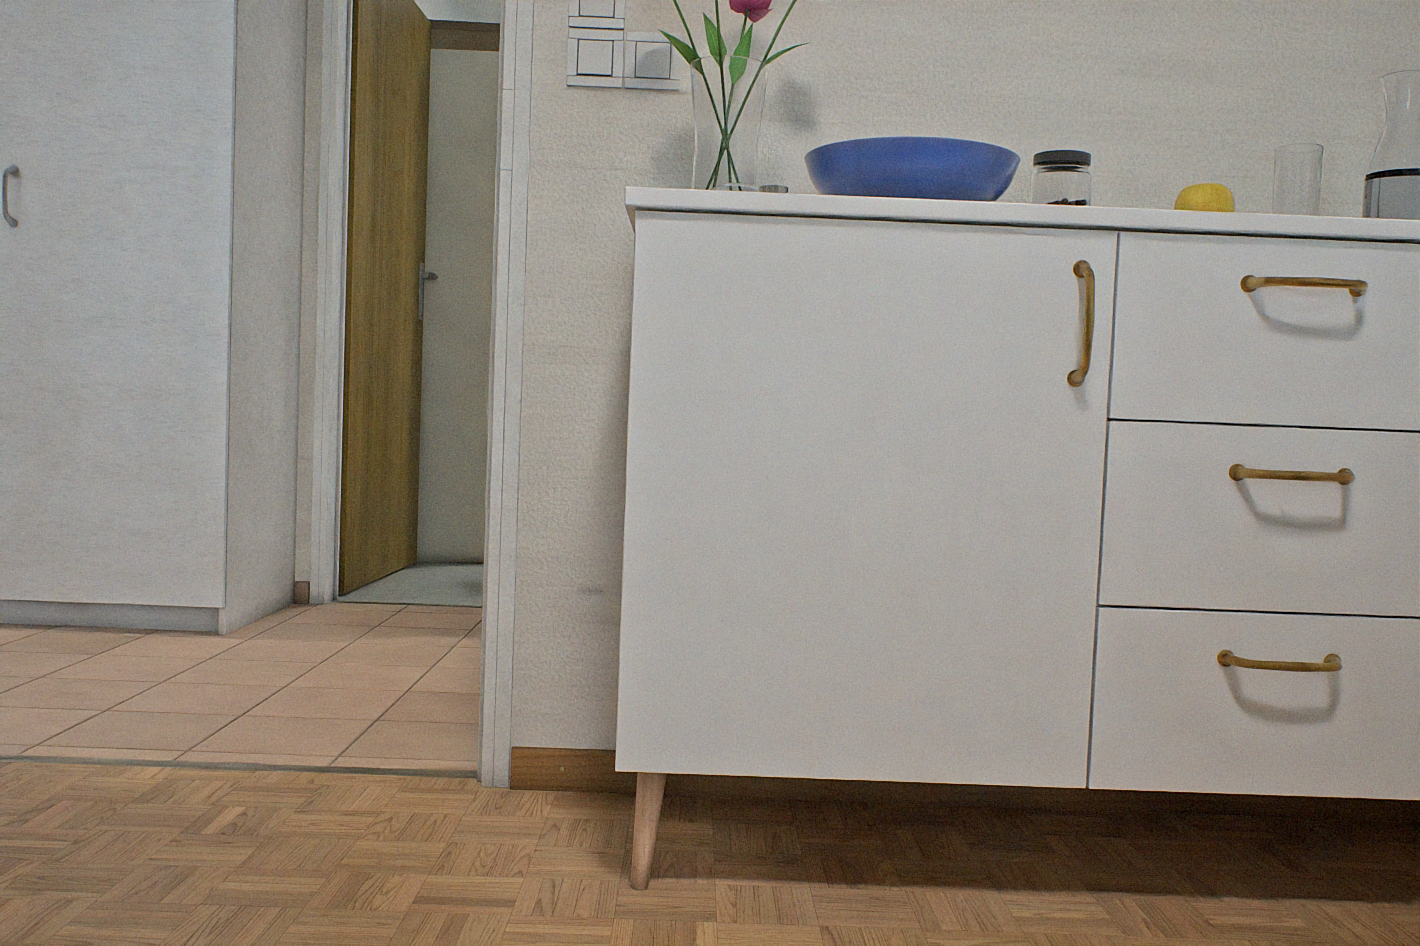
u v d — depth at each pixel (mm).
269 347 3381
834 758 1516
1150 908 1579
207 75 3048
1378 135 1939
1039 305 1490
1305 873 1729
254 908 1468
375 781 1979
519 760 1963
